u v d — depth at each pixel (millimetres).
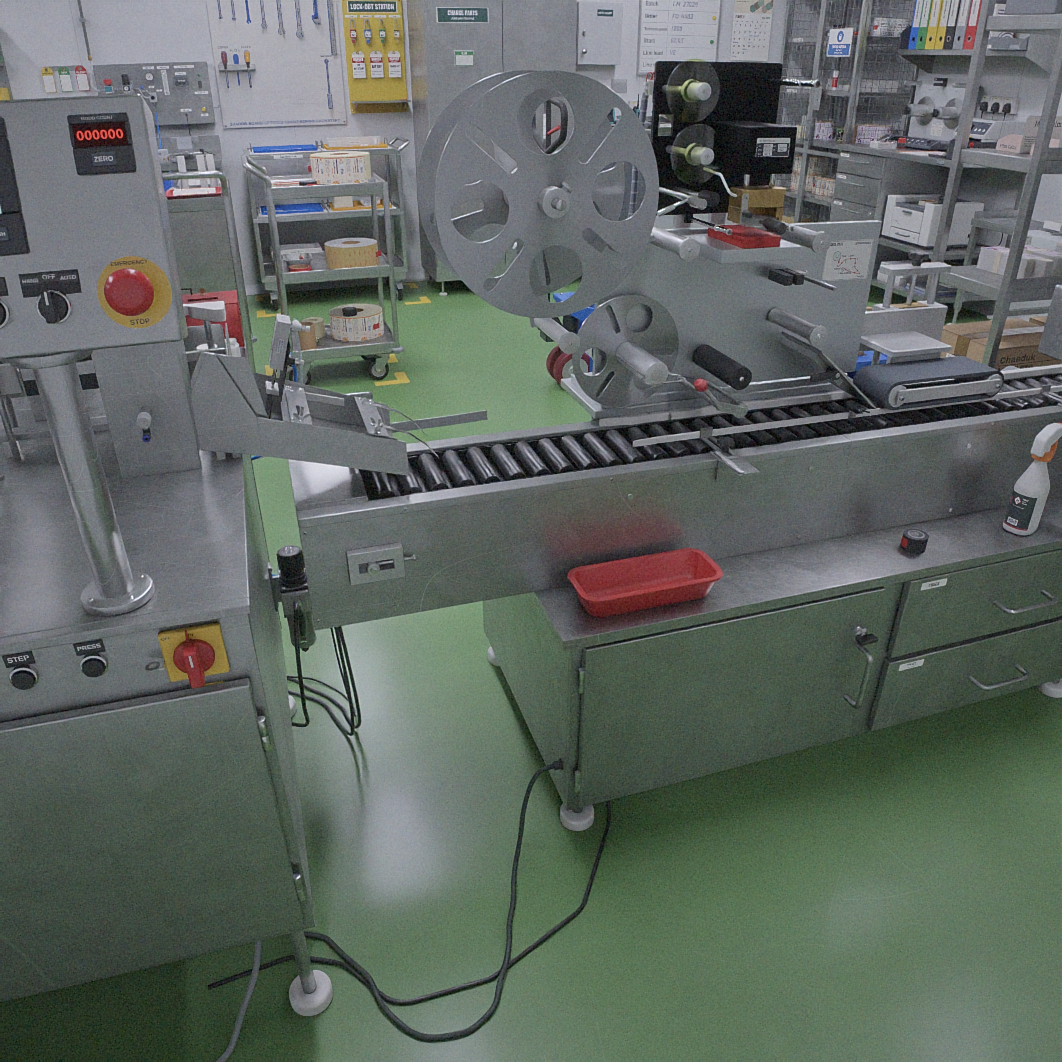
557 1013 1314
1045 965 1369
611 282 1301
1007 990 1332
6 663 871
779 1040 1271
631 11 5350
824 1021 1296
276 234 3460
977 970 1365
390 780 1752
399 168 4876
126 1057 1240
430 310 5038
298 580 1634
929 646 1674
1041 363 2393
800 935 1432
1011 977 1352
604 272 1289
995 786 1726
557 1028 1292
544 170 1189
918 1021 1292
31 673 879
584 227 1246
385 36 4956
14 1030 1270
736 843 1608
